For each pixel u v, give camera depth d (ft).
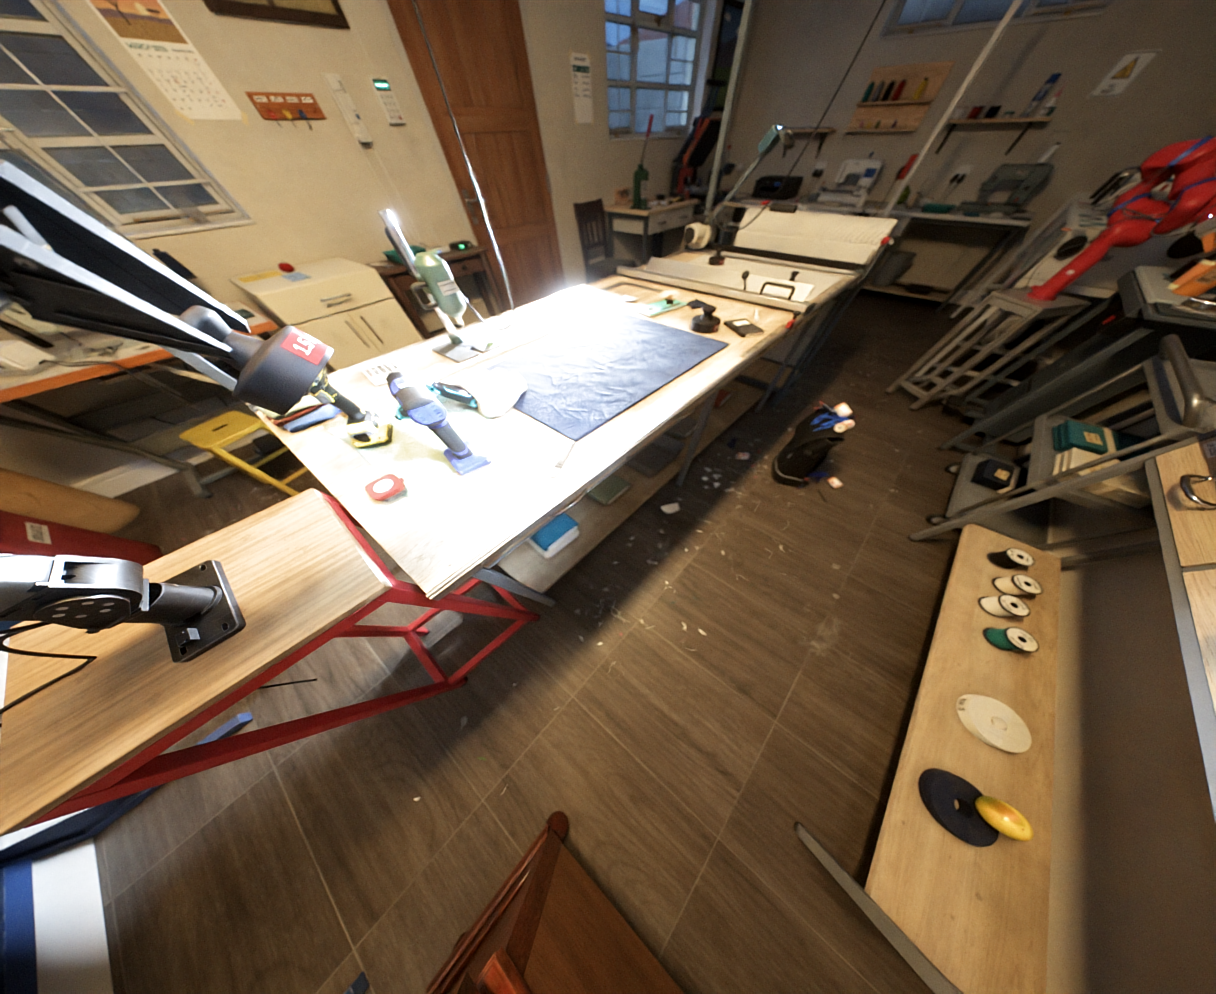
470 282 7.501
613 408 2.303
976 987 1.816
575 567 4.419
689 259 4.880
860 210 9.086
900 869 2.106
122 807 2.825
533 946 1.696
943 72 7.572
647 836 2.736
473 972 1.808
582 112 6.957
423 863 2.657
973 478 4.773
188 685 1.133
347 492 1.840
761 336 3.085
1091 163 7.358
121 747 1.021
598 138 7.550
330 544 1.511
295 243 5.154
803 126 9.512
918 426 6.309
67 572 0.966
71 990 2.192
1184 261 4.399
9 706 1.091
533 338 3.101
